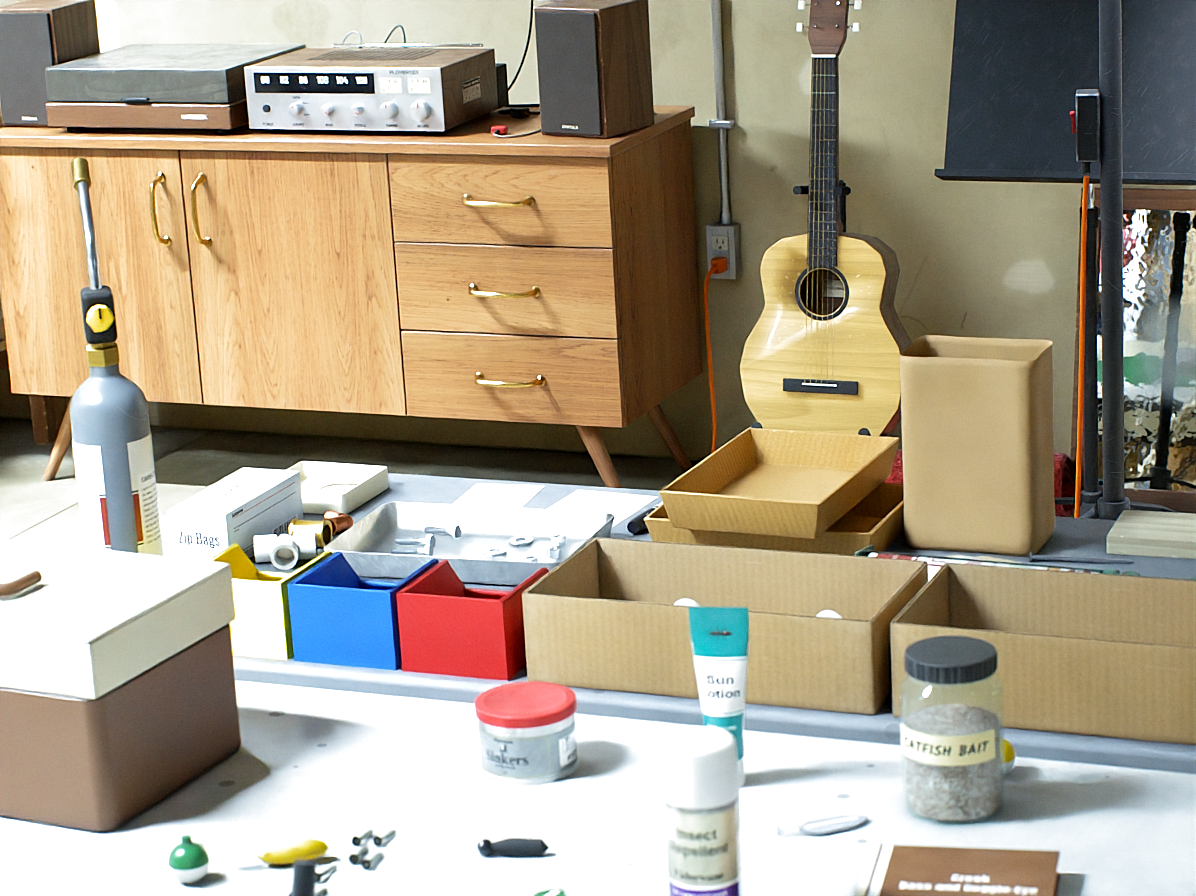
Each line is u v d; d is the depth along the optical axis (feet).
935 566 8.785
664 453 19.489
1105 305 14.028
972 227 18.220
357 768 7.933
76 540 18.483
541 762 7.735
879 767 7.731
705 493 9.688
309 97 18.224
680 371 18.706
